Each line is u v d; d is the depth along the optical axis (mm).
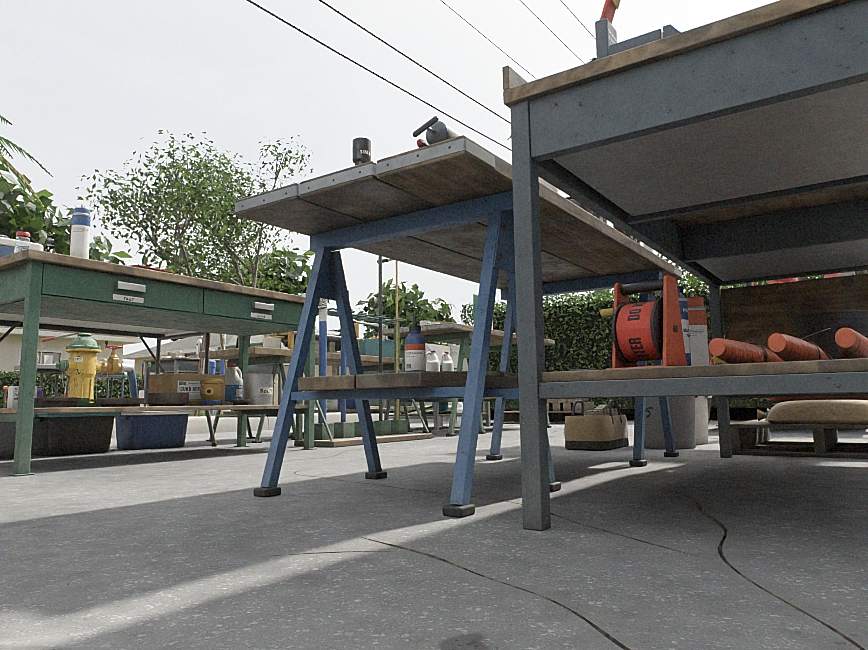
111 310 2758
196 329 3471
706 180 1434
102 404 2750
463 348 4845
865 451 2787
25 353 2336
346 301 1982
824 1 978
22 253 2373
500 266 1552
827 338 2173
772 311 2597
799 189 1499
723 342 1153
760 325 2617
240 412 3778
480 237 2034
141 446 3646
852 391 922
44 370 6109
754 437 3037
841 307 2463
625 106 1159
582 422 3126
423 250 2195
